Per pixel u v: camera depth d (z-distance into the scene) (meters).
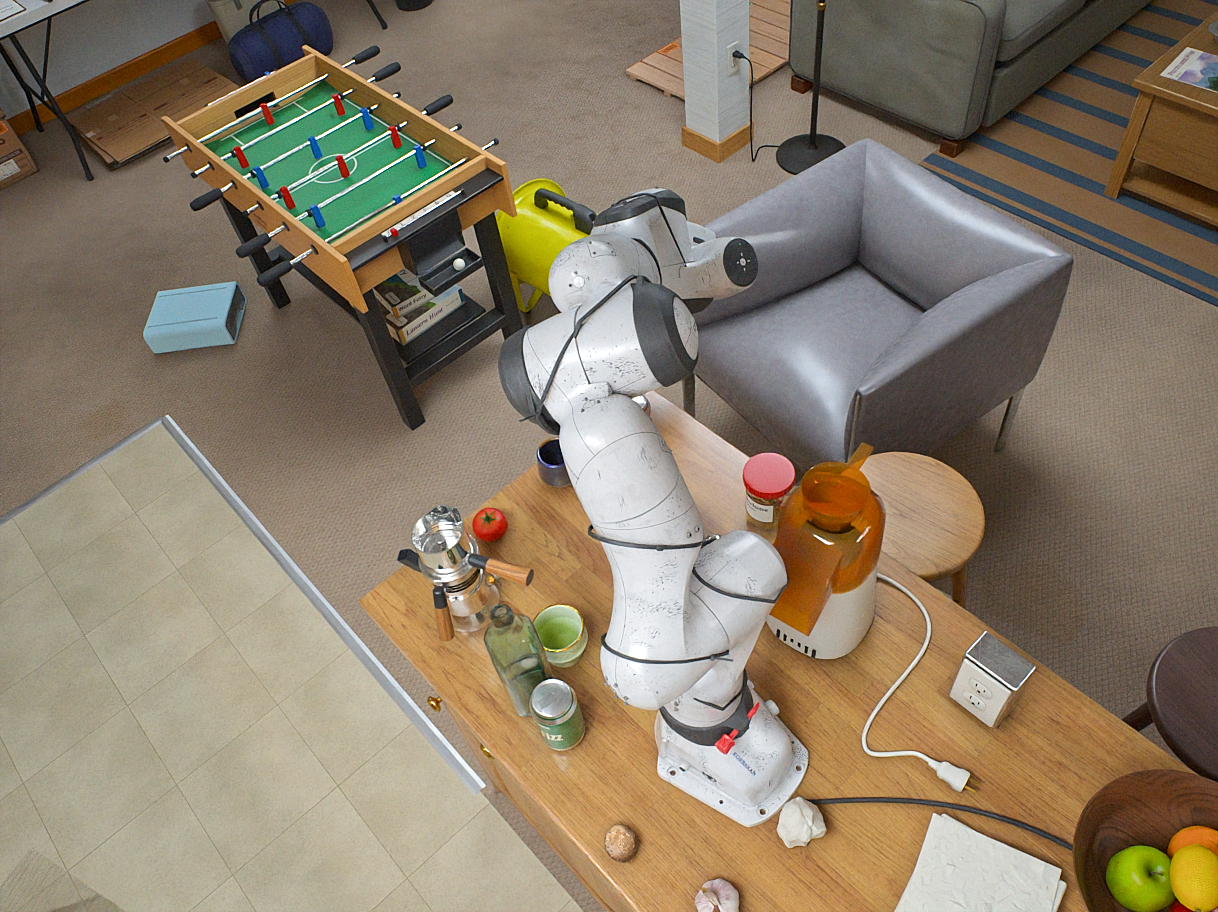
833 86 3.839
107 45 4.581
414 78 4.431
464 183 2.607
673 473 0.968
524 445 2.954
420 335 3.001
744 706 1.225
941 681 1.360
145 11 4.616
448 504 2.841
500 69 4.398
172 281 3.664
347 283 2.469
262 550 2.807
